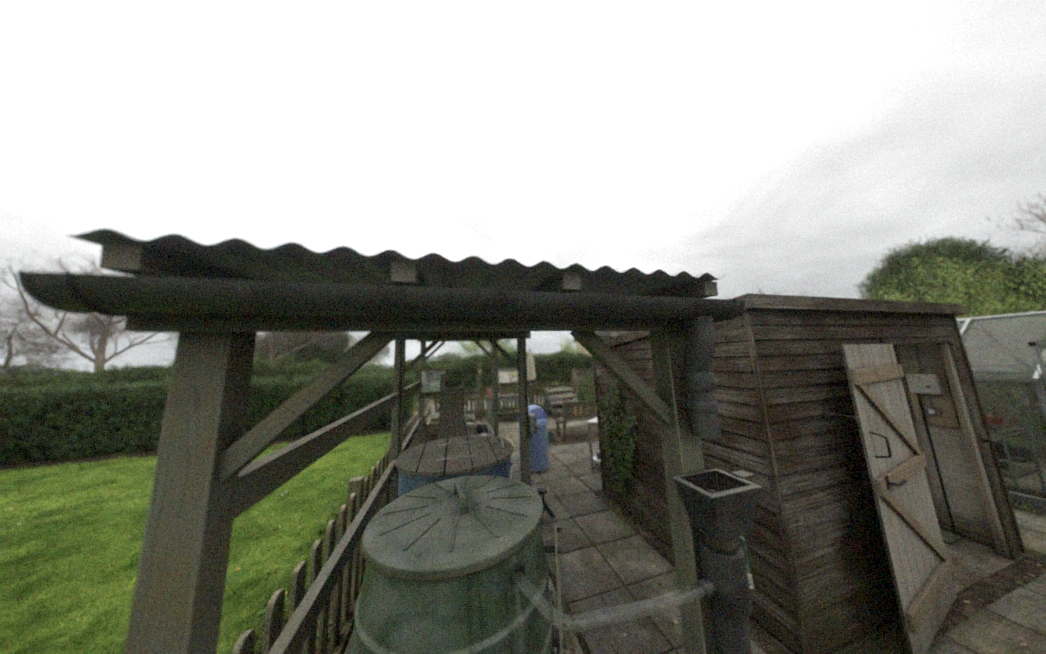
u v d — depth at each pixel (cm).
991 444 234.9
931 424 264.3
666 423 78.9
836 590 163.6
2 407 561.2
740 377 185.2
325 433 95.7
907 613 148.6
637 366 288.2
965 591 192.1
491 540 73.3
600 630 173.3
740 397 184.7
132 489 404.3
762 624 170.4
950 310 242.8
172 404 48.3
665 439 80.8
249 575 227.9
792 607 155.7
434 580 66.0
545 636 77.7
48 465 511.9
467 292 52.8
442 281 79.7
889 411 188.4
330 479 422.0
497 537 74.3
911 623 147.4
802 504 167.0
